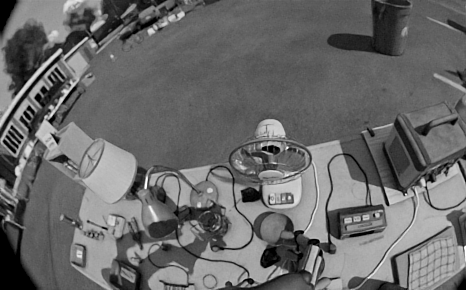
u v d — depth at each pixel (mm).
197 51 3856
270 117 1986
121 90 4232
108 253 721
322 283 170
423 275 288
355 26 2712
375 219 478
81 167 570
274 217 634
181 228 737
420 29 2189
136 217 835
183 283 568
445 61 1585
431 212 425
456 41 1704
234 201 748
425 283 263
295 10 3870
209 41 4027
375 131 714
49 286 1094
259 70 2600
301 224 613
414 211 465
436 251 313
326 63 2269
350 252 486
